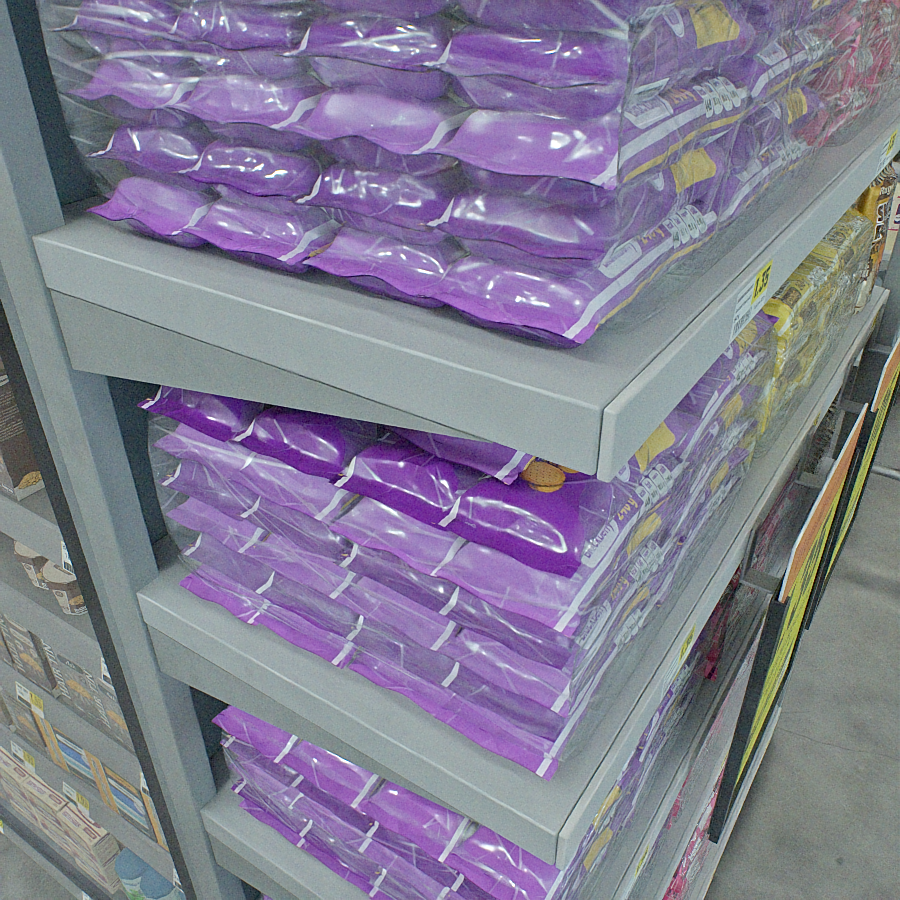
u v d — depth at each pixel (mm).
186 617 684
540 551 461
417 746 578
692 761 954
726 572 738
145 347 525
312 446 538
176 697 793
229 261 498
